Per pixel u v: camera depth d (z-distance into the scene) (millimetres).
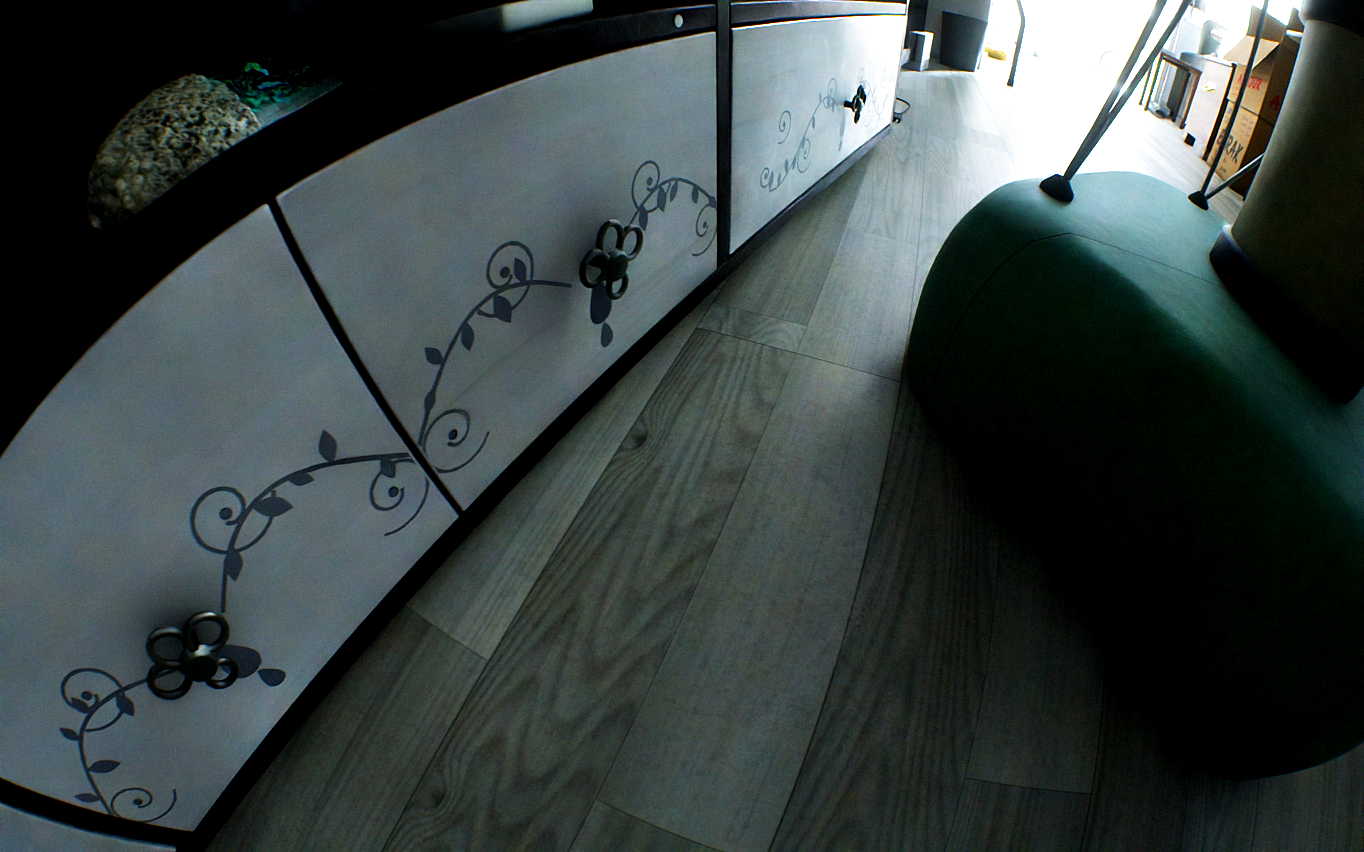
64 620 65
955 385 337
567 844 192
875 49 549
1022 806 188
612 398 403
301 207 129
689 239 368
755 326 461
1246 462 152
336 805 184
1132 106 2055
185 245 96
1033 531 298
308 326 150
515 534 321
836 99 503
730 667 263
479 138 182
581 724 239
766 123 391
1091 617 260
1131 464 212
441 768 214
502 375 258
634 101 251
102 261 70
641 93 252
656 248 336
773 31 333
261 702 161
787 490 343
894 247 562
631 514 332
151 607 105
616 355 348
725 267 440
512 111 189
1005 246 273
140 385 93
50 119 119
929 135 896
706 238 389
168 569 113
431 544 253
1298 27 509
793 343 444
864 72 547
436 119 160
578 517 330
